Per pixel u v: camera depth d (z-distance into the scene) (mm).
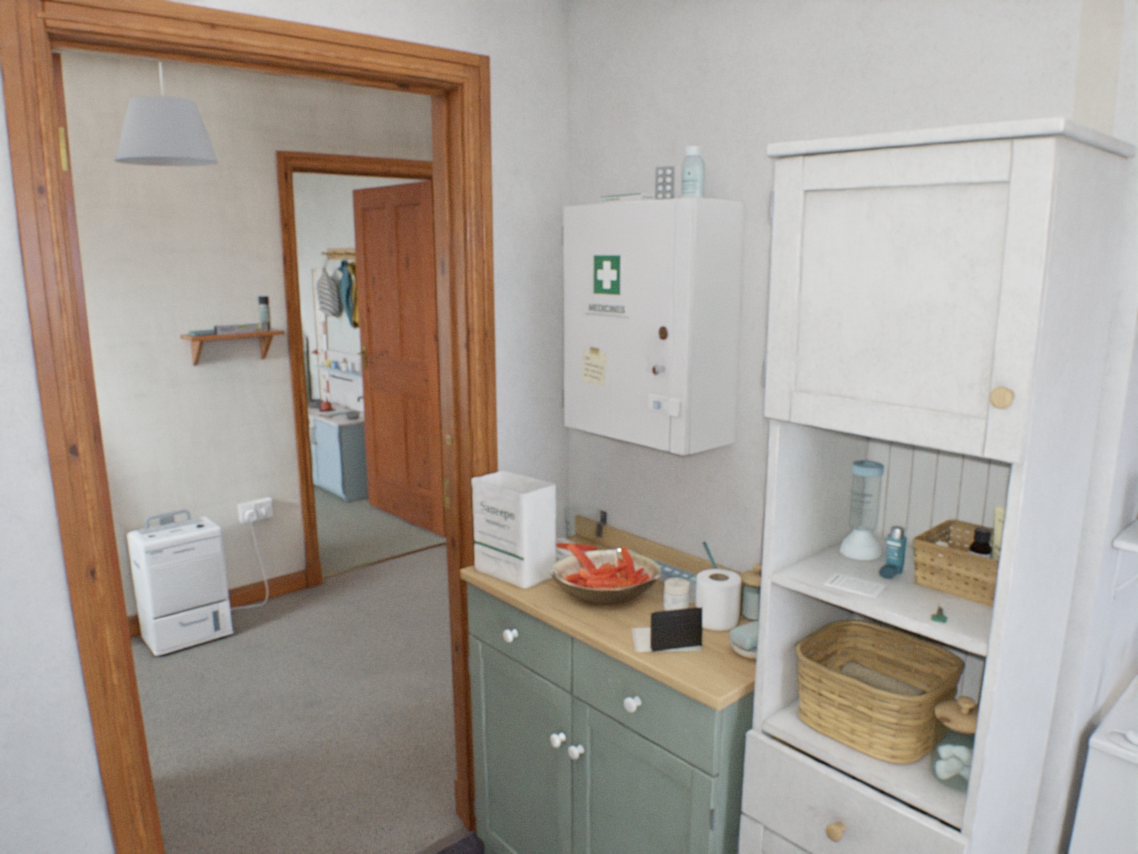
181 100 2370
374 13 1650
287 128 3533
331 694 2989
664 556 1987
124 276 3191
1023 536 1070
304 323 6137
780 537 1366
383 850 2195
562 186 2060
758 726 1430
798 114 1557
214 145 3339
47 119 1288
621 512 2103
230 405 3566
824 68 1501
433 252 4284
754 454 1759
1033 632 1177
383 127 3838
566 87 2017
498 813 2066
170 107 2343
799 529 1404
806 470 1388
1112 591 1358
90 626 1453
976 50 1295
